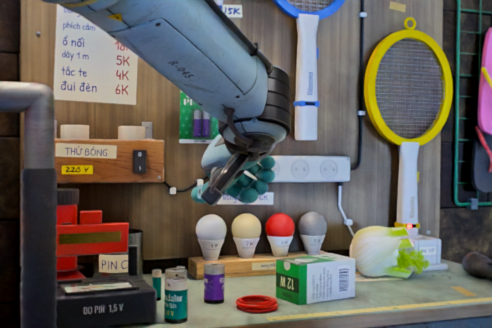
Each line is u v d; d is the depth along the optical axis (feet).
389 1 4.599
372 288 3.736
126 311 2.882
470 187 4.968
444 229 4.899
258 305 3.148
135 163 3.643
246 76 1.933
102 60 3.923
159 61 1.744
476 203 4.919
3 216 3.823
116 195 3.973
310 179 4.295
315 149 4.428
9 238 3.841
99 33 3.913
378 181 4.603
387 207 4.633
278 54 4.318
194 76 1.832
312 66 4.212
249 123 2.122
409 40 4.502
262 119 2.124
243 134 2.163
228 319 3.038
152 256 4.059
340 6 4.467
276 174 4.208
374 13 4.560
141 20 1.542
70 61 3.859
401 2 4.633
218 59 1.797
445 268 4.324
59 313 2.764
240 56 1.894
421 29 4.696
